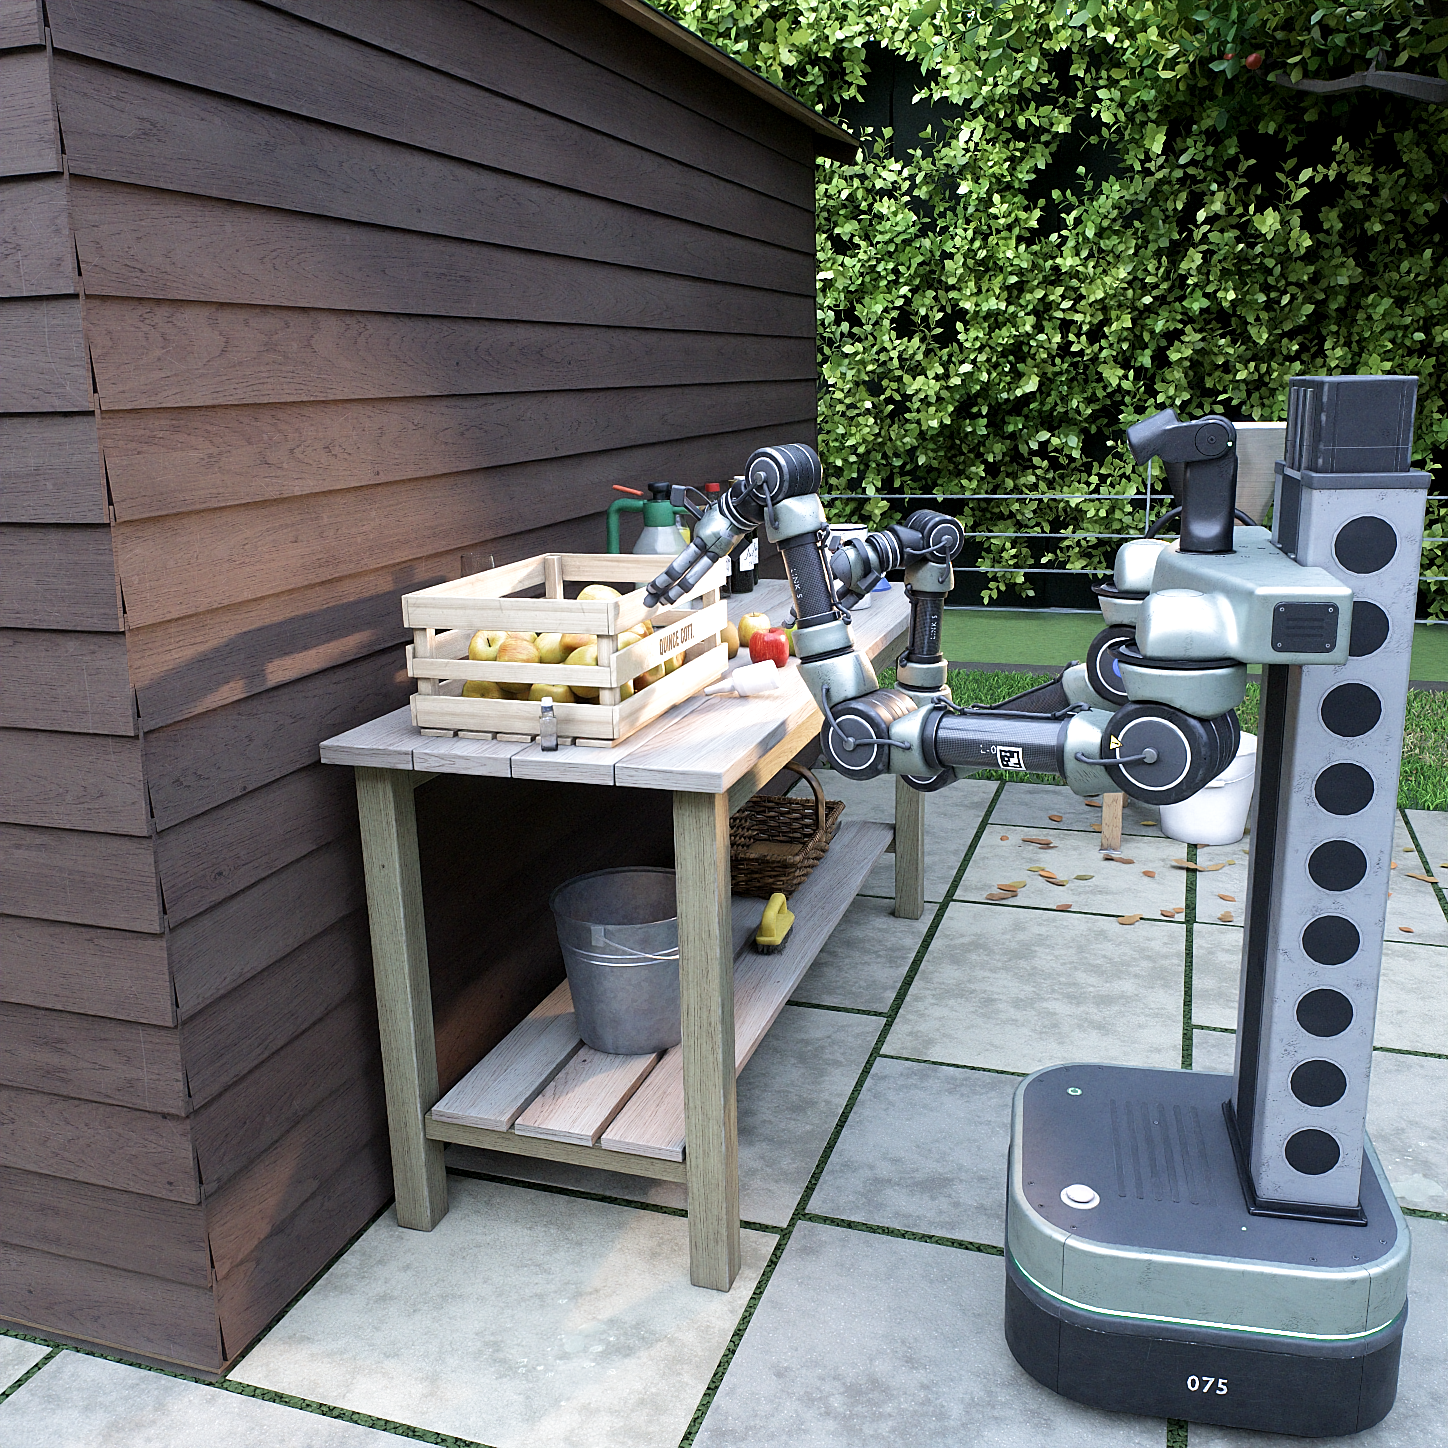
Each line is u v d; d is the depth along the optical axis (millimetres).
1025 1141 1871
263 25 1771
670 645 2001
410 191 2112
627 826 3081
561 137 2591
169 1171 1770
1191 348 6612
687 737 1892
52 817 1688
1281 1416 1635
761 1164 2293
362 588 2054
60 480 1563
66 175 1474
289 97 1819
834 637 1696
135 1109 1771
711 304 3424
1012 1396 1762
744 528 1766
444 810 2315
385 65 2035
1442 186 6235
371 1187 2158
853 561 2020
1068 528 6995
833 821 3027
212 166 1690
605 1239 2106
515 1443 1707
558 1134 2005
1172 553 1636
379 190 2033
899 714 1686
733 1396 1775
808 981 2979
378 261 2044
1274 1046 1647
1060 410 7050
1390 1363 1639
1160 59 6120
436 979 2315
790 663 2354
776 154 3871
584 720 1850
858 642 2519
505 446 2440
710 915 1835
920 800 3220
